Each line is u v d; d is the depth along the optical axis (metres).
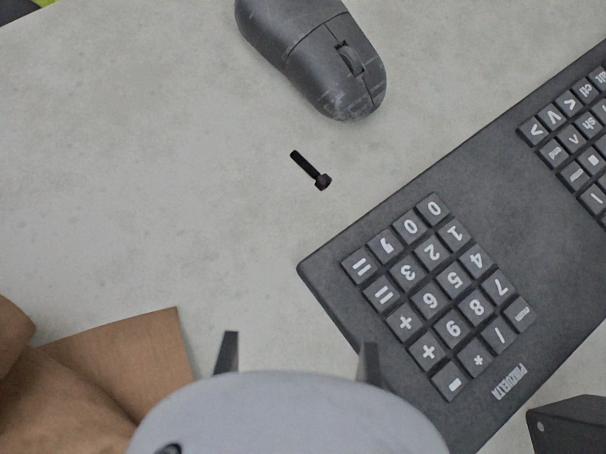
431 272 0.253
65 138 0.248
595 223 0.277
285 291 0.249
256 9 0.250
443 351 0.237
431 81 0.300
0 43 0.255
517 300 0.251
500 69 0.313
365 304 0.242
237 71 0.277
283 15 0.248
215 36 0.280
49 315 0.225
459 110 0.298
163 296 0.237
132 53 0.268
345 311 0.240
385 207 0.261
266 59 0.267
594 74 0.308
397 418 0.091
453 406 0.233
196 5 0.283
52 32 0.262
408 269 0.247
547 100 0.300
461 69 0.307
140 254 0.240
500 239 0.265
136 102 0.261
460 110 0.299
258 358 0.238
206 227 0.250
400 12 0.310
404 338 0.236
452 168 0.274
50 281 0.229
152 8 0.277
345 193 0.270
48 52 0.259
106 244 0.239
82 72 0.259
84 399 0.186
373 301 0.239
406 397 0.231
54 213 0.238
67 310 0.227
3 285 0.225
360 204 0.270
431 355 0.235
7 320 0.176
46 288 0.228
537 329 0.251
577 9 0.341
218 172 0.259
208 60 0.275
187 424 0.086
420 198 0.265
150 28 0.274
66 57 0.260
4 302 0.177
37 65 0.256
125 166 0.250
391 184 0.276
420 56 0.304
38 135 0.246
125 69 0.264
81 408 0.180
